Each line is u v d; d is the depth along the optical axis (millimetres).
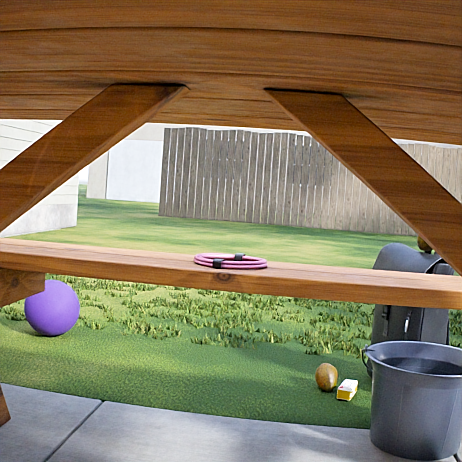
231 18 340
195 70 508
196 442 1314
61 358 1870
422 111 618
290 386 1772
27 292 1317
